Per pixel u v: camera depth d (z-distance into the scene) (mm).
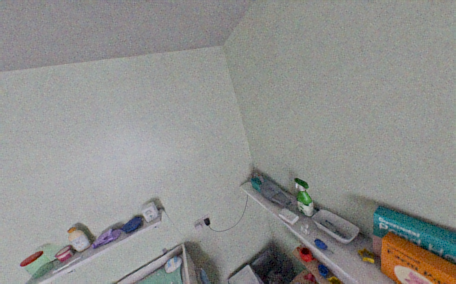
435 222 440
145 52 882
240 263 1549
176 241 1196
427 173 416
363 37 426
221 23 813
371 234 631
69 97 793
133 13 572
